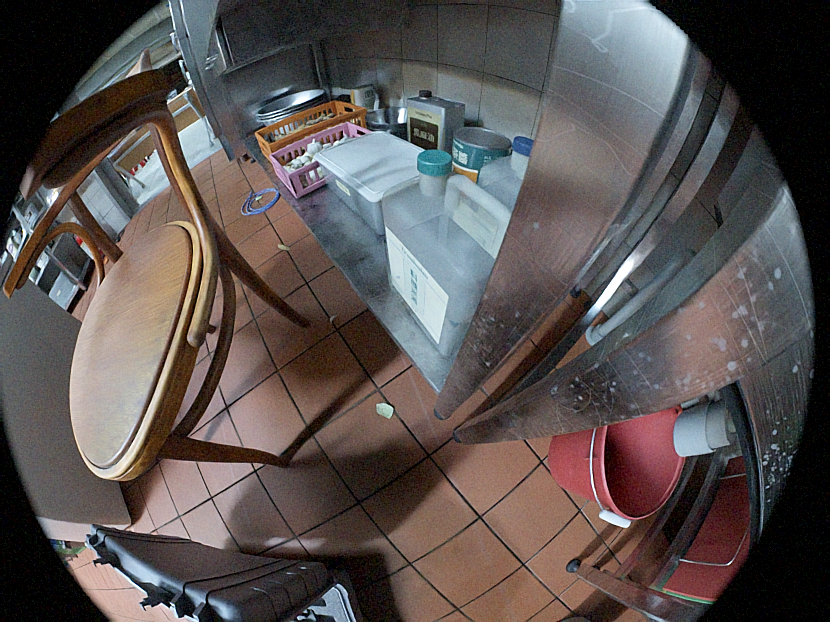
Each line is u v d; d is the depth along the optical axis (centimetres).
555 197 7.3
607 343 10.6
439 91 64.6
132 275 25.9
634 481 36.1
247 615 11.3
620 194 5.1
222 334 32.2
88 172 13.3
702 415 17.6
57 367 31.0
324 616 32.1
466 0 25.7
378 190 48.7
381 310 51.2
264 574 22.7
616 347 8.7
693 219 27.4
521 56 34.6
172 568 13.7
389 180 50.2
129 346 20.3
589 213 6.5
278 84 91.1
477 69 47.5
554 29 21.0
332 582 30.8
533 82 39.3
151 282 24.4
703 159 15.1
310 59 86.6
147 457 17.3
